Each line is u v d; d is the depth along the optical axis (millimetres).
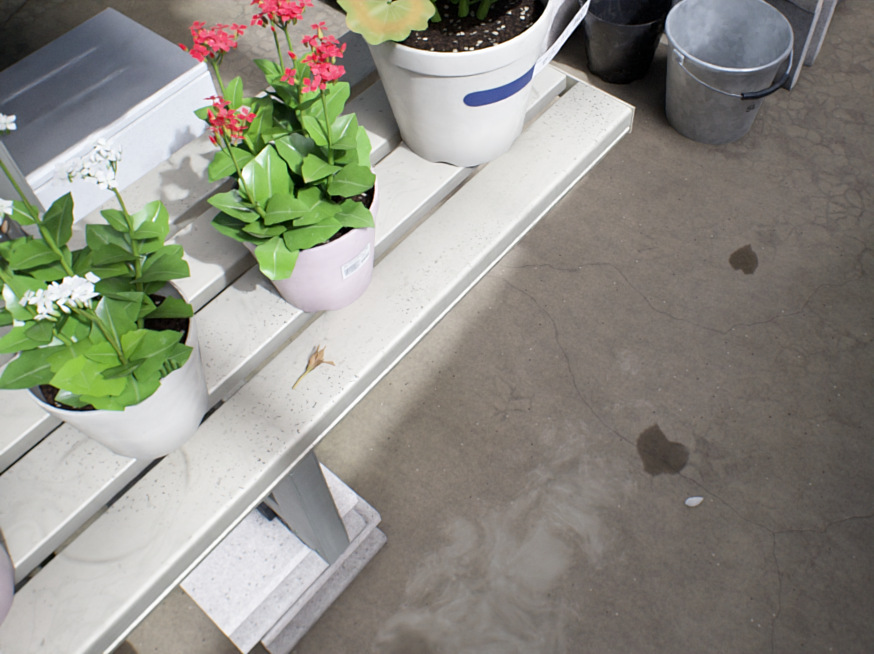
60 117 1423
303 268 682
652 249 1469
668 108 1643
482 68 739
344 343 734
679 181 1567
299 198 635
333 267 693
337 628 1088
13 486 654
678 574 1130
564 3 1733
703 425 1263
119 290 591
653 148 1619
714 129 1590
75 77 1485
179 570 630
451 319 1378
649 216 1515
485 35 776
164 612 1099
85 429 604
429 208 849
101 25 1575
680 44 1638
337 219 673
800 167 1589
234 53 1791
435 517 1177
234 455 670
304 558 1020
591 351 1342
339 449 1239
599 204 1532
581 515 1179
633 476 1214
